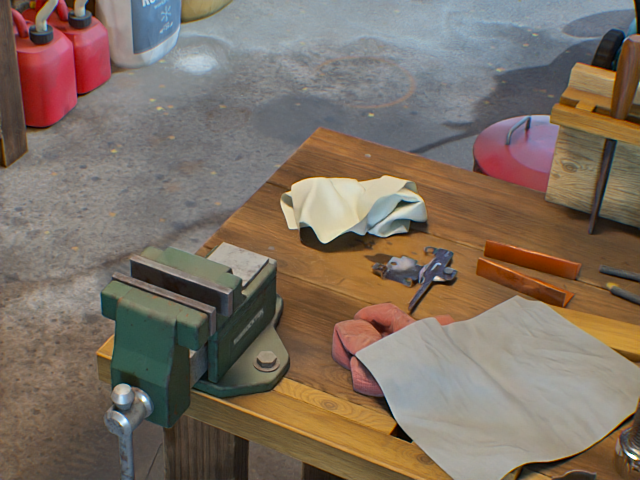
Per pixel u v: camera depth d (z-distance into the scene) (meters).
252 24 3.672
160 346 1.092
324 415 1.184
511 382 1.225
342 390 1.211
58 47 3.119
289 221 1.423
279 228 1.415
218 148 3.148
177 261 1.140
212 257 1.229
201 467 1.376
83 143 3.144
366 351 1.196
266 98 3.347
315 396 1.203
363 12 3.754
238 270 1.214
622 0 3.860
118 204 2.945
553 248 1.402
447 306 1.316
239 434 1.209
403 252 1.387
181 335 1.084
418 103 3.352
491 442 1.157
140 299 1.096
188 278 1.119
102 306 1.113
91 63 3.276
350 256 1.378
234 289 1.116
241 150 3.145
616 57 3.235
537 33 3.680
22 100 3.133
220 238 1.396
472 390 1.196
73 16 3.234
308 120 3.267
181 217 2.913
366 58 3.535
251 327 1.223
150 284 1.111
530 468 1.140
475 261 1.379
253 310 1.214
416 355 1.190
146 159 3.098
